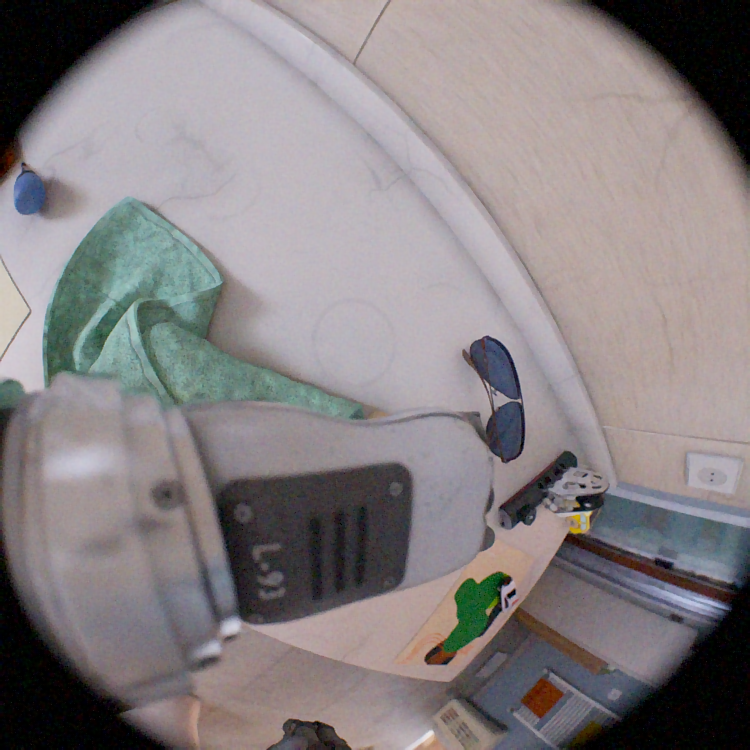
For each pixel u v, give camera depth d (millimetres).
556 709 1097
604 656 826
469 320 330
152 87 174
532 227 260
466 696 1610
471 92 185
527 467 379
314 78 241
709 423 216
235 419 54
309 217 254
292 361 251
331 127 260
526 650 1741
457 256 324
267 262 240
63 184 151
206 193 215
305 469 53
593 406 376
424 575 67
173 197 202
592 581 1136
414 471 64
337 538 51
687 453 264
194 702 753
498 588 362
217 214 220
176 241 203
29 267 145
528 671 1555
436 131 242
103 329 173
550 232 249
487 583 357
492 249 300
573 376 346
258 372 216
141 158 184
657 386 261
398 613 297
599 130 141
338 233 266
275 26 189
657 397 269
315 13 171
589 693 1046
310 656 1087
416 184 298
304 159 250
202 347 188
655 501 379
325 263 262
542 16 91
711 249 129
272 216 240
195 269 211
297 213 250
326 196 260
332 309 265
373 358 281
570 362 340
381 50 189
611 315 259
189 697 763
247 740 871
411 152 266
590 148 158
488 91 175
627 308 237
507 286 326
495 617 373
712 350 175
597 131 142
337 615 265
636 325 240
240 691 918
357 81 221
